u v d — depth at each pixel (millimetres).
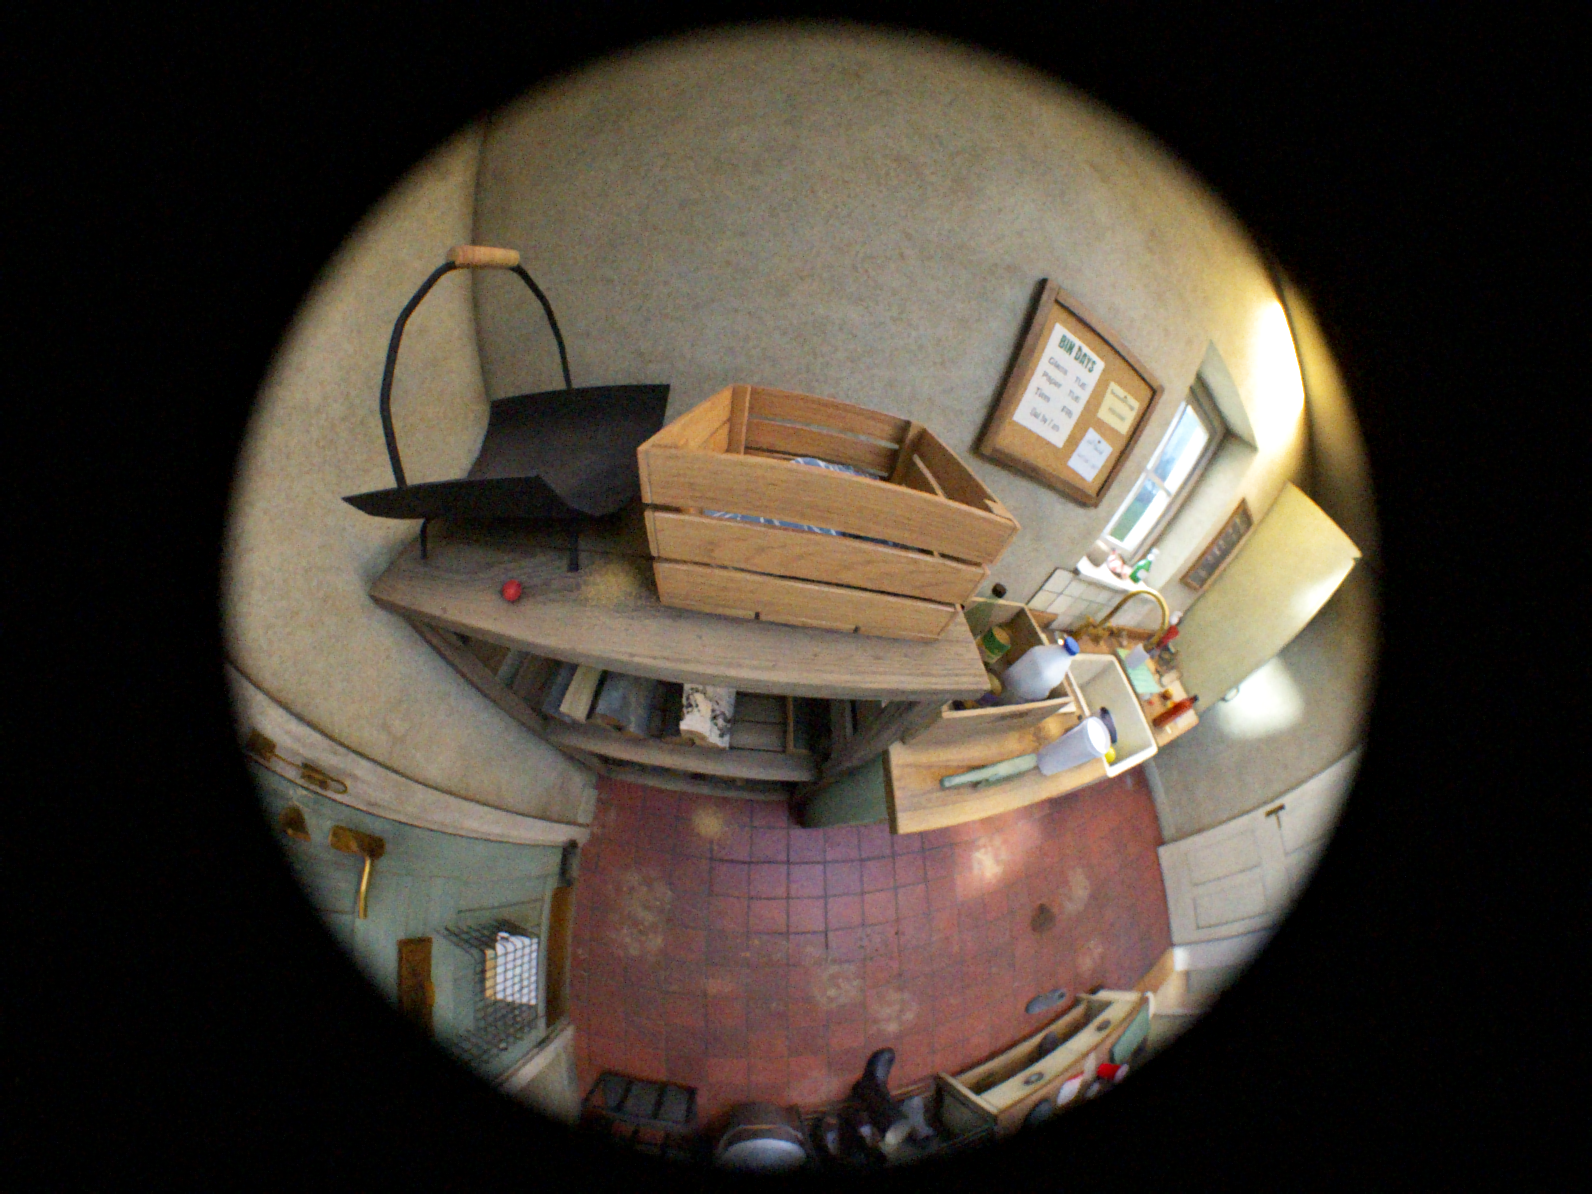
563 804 754
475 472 327
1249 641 500
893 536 228
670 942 655
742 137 119
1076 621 901
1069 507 574
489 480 154
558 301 269
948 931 789
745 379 424
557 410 364
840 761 622
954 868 1014
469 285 173
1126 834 1042
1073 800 1260
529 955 255
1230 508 449
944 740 568
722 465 190
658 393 392
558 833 663
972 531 220
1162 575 766
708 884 868
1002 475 536
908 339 369
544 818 630
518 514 230
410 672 270
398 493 131
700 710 677
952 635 343
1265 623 416
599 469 374
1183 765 1052
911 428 401
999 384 403
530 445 360
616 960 532
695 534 231
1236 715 728
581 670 710
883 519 218
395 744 208
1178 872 618
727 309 336
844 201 209
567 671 705
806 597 280
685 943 667
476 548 284
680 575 263
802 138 125
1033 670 526
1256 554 471
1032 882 926
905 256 269
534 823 557
